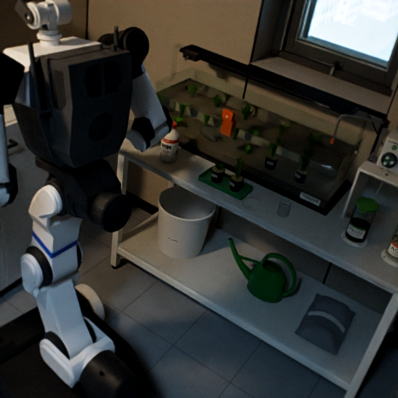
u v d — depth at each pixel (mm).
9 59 1267
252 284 2485
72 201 1538
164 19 2589
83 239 2910
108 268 2755
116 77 1382
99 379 1824
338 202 2235
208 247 2744
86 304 2279
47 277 1787
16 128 2087
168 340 2432
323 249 1961
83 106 1333
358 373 2132
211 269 2611
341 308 2430
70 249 1809
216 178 2200
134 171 3127
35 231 1768
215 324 2551
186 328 2505
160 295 2653
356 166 2341
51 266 1777
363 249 1996
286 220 2076
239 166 2124
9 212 2253
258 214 2081
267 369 2380
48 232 1693
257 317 2396
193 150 2398
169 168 2260
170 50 2642
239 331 2537
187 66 2624
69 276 1925
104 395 1807
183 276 2543
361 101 2243
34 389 1945
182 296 2670
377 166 2041
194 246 2606
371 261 1944
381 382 2413
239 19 2370
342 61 2408
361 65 2372
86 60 1302
